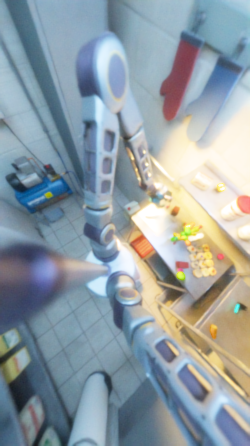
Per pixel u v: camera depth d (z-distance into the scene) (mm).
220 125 600
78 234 1822
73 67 662
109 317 1526
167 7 532
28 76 848
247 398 687
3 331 1302
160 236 990
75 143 992
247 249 597
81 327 1474
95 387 1186
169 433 887
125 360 1408
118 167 1714
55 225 1837
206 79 554
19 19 593
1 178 1243
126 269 708
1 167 1170
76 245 1770
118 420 1180
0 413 855
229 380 797
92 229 521
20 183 1138
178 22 530
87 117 309
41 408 1119
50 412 1145
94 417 952
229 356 525
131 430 1046
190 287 886
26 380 1199
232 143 600
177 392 207
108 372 1364
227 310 817
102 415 999
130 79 852
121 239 1849
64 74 663
